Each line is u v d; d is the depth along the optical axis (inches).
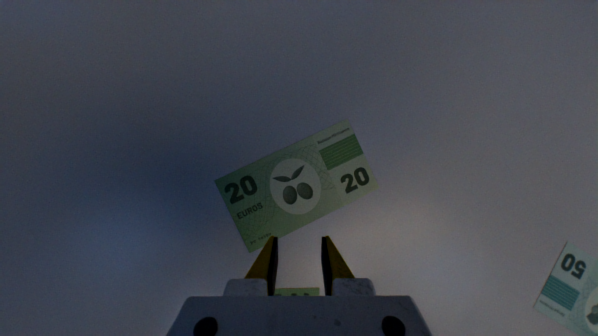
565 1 9.52
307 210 8.51
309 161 8.52
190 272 8.15
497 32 9.24
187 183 8.15
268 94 8.41
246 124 8.33
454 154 9.07
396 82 8.85
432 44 8.99
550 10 9.46
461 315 9.09
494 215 9.22
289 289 8.45
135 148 7.99
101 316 7.89
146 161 8.02
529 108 9.37
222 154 8.26
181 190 8.13
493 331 9.22
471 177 9.13
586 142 9.61
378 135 8.79
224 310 2.74
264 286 3.59
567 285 9.50
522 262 9.34
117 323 7.93
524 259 9.34
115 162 7.93
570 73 9.54
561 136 9.50
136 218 7.99
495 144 9.23
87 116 7.85
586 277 9.58
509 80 9.29
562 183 9.50
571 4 9.54
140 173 8.00
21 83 7.66
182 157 8.13
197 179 8.18
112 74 7.92
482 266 9.18
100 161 7.89
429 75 8.97
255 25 8.37
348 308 2.77
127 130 7.97
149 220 8.03
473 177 9.14
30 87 7.69
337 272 4.01
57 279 7.76
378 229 8.78
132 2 7.98
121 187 7.95
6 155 7.62
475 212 9.15
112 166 7.92
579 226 9.57
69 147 7.80
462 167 9.10
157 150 8.05
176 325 2.57
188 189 8.15
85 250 7.84
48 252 7.74
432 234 8.98
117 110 7.94
